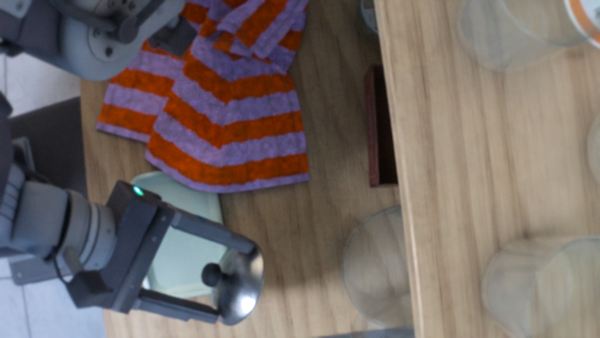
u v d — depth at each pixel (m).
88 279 0.474
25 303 1.598
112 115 0.744
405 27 0.330
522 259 0.322
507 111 0.327
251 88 0.733
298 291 0.736
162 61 0.749
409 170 0.325
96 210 0.536
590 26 0.314
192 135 0.735
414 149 0.326
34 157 1.380
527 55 0.329
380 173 0.741
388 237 0.740
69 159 1.380
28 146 1.374
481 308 0.320
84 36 0.298
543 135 0.326
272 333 0.732
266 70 0.740
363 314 0.734
